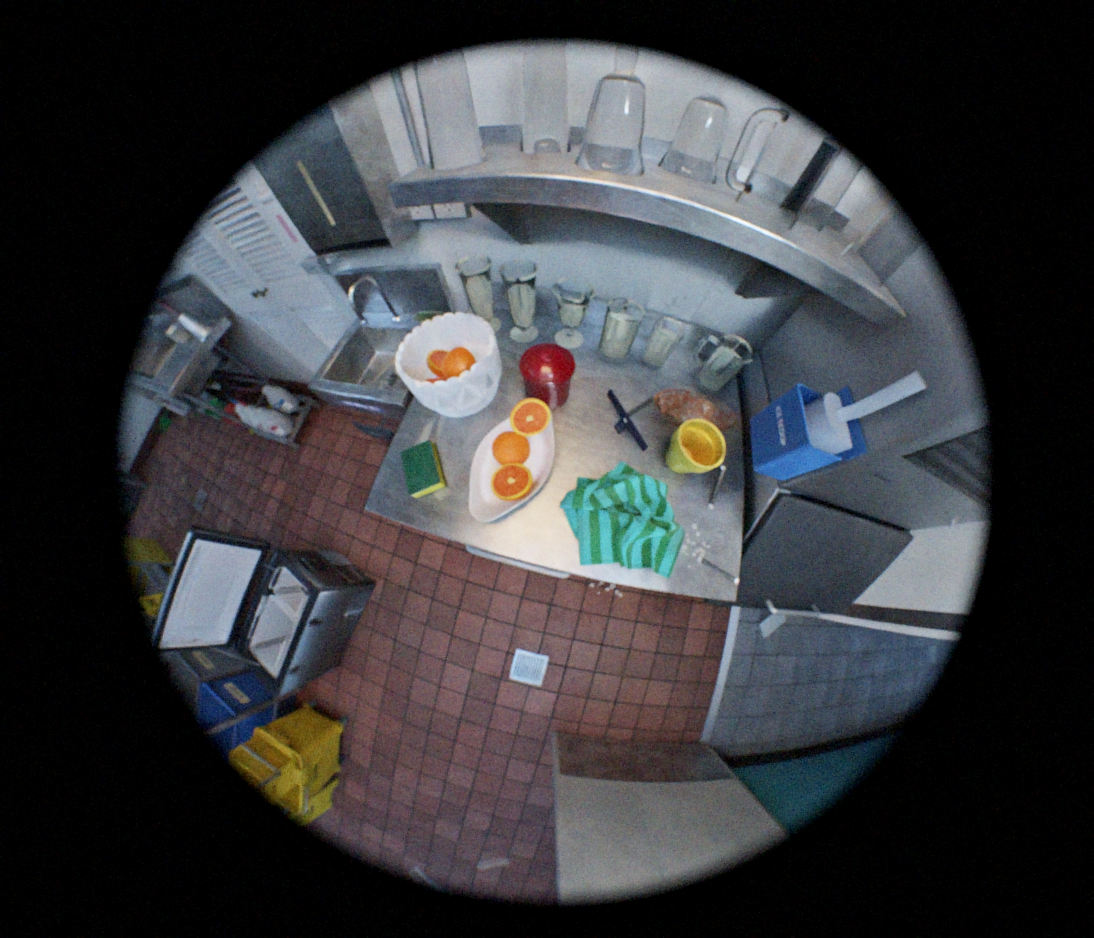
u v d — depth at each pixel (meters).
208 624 0.565
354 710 0.958
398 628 1.143
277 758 0.517
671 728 0.995
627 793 0.624
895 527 0.416
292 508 1.314
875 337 0.222
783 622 1.169
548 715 1.029
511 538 0.456
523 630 1.174
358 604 1.088
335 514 1.317
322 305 0.699
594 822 0.488
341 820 0.672
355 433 1.492
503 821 0.788
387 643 1.108
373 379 0.766
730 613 1.200
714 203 0.181
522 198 0.210
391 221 0.366
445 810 0.791
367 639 1.105
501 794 0.854
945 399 0.133
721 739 0.953
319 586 0.831
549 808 0.831
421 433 0.518
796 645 1.116
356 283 0.486
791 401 0.325
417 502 0.471
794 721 0.948
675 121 0.197
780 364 0.447
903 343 0.180
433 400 0.436
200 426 1.502
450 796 0.829
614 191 0.186
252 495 1.321
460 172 0.192
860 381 0.253
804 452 0.295
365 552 1.259
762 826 0.395
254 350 1.105
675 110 0.182
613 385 0.567
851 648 1.074
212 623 0.582
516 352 0.592
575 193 0.196
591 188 0.188
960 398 0.117
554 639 1.163
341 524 1.301
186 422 1.518
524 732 0.992
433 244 0.488
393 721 0.963
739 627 1.172
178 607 0.458
